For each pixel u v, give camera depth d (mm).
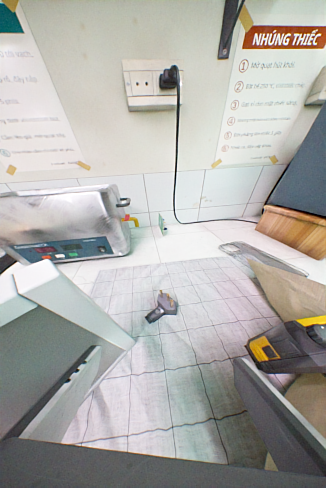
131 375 142
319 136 253
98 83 270
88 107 291
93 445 106
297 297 139
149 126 325
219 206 510
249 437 106
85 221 250
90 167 369
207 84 289
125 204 275
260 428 59
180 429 110
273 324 178
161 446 104
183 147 364
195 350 158
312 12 243
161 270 288
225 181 443
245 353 153
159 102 280
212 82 288
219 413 116
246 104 318
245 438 105
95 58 249
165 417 116
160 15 227
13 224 237
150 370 144
